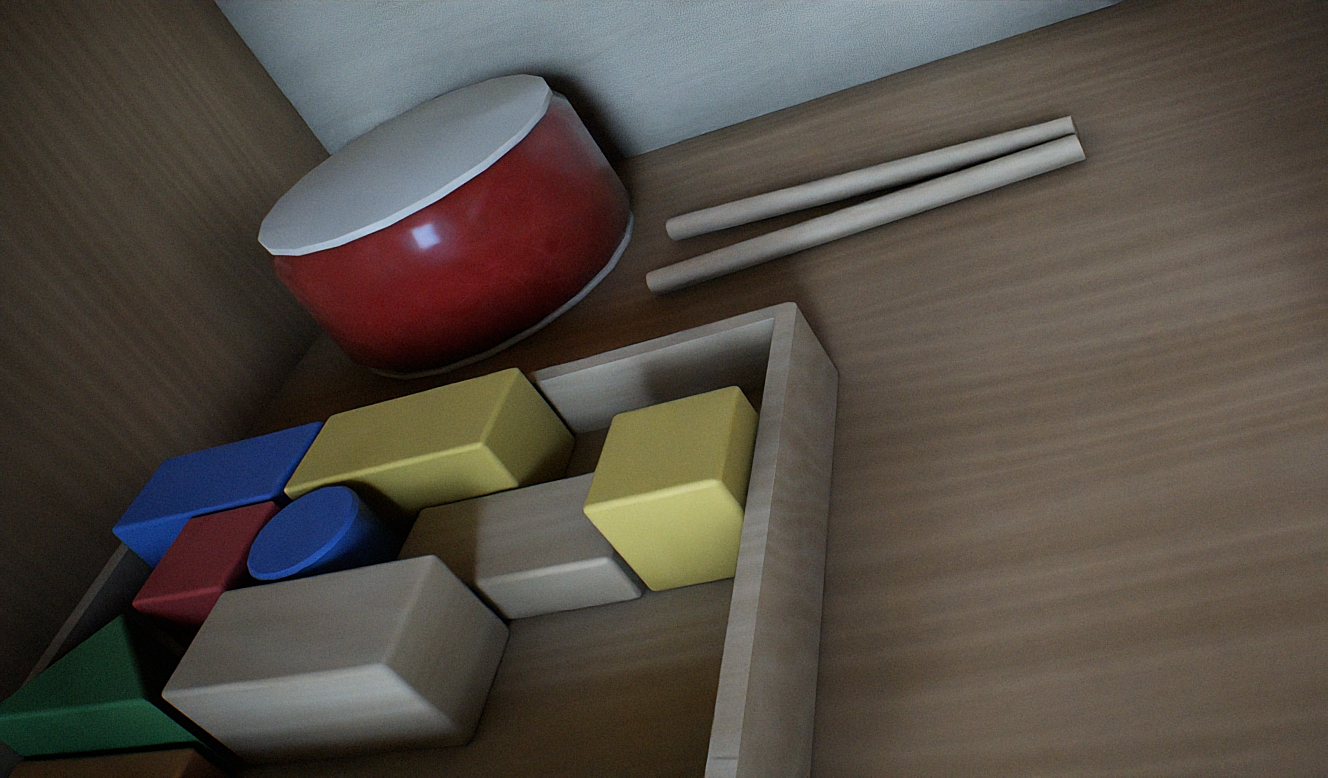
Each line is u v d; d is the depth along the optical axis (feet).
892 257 1.504
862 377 1.303
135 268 1.676
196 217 1.830
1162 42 1.746
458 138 1.746
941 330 1.324
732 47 2.033
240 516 1.234
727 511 1.007
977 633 0.933
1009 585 0.965
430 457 1.202
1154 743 0.786
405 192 1.619
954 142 1.720
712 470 1.000
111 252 1.643
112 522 1.481
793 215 1.713
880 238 1.558
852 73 2.047
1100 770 0.783
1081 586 0.935
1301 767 0.727
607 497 1.022
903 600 0.994
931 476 1.120
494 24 2.036
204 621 1.161
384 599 1.008
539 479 1.257
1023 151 1.532
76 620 1.244
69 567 1.392
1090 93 1.691
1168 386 1.102
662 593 1.081
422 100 2.133
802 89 2.071
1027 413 1.146
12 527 1.338
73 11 1.717
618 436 1.100
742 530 0.978
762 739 0.813
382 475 1.222
